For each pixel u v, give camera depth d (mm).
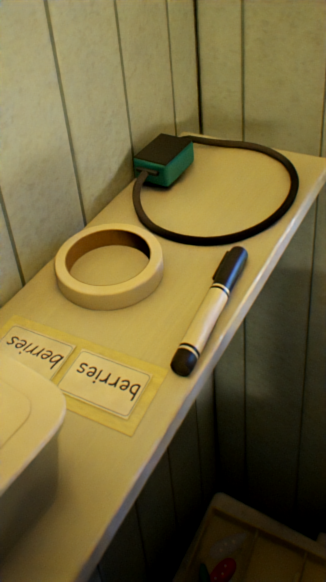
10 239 500
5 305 505
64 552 331
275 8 638
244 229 551
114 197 626
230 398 1029
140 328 464
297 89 671
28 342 464
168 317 470
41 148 509
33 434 310
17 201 496
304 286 810
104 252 548
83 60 533
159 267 497
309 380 896
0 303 504
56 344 458
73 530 340
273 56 667
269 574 852
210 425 1071
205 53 715
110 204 613
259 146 659
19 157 487
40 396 330
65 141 535
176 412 398
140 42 608
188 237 539
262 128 722
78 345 456
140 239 534
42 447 307
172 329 459
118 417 399
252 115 721
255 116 719
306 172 618
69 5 501
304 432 963
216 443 1147
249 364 955
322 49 632
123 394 412
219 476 1176
